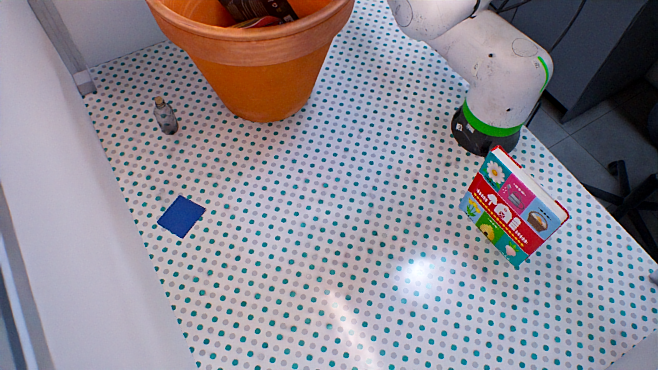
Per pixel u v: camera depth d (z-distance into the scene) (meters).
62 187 0.473
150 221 0.970
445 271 0.935
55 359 0.256
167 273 0.915
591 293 0.920
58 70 0.912
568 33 1.852
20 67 0.551
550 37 1.933
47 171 0.443
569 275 0.938
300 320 0.878
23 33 0.695
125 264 0.619
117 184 0.986
